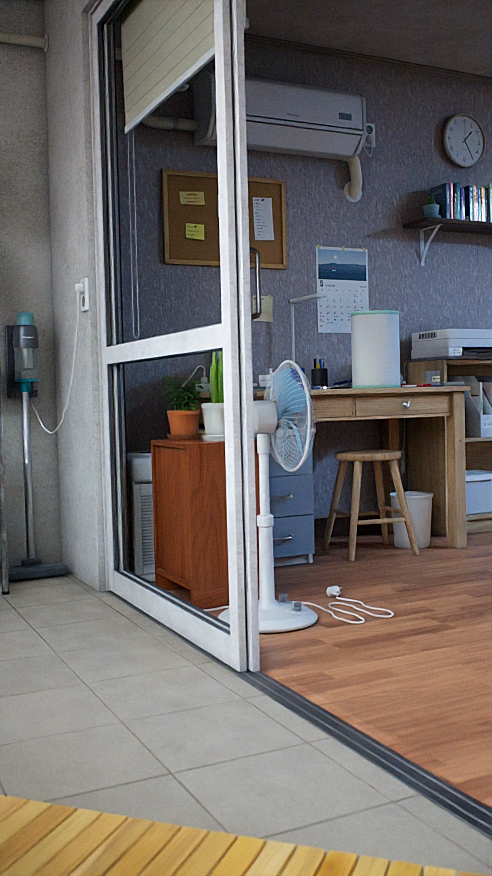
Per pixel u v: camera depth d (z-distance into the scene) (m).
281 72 4.125
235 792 1.564
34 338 3.452
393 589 3.142
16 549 3.641
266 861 1.267
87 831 1.369
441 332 4.222
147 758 1.723
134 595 2.969
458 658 2.313
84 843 1.331
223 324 2.226
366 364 3.733
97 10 3.078
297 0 3.680
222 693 2.091
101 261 3.149
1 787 1.610
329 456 4.300
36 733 1.865
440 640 2.485
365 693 2.064
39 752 1.763
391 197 4.420
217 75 2.196
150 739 1.819
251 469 2.210
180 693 2.099
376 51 4.260
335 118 4.019
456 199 4.392
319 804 1.510
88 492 3.295
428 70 4.476
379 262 4.398
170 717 1.942
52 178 3.594
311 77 4.197
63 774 1.657
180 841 1.331
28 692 2.131
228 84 2.170
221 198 2.205
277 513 3.581
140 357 2.812
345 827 1.426
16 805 1.462
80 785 1.607
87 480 3.300
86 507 3.329
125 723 1.912
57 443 3.697
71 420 3.474
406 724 1.864
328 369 4.284
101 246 3.141
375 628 2.631
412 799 1.518
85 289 3.178
